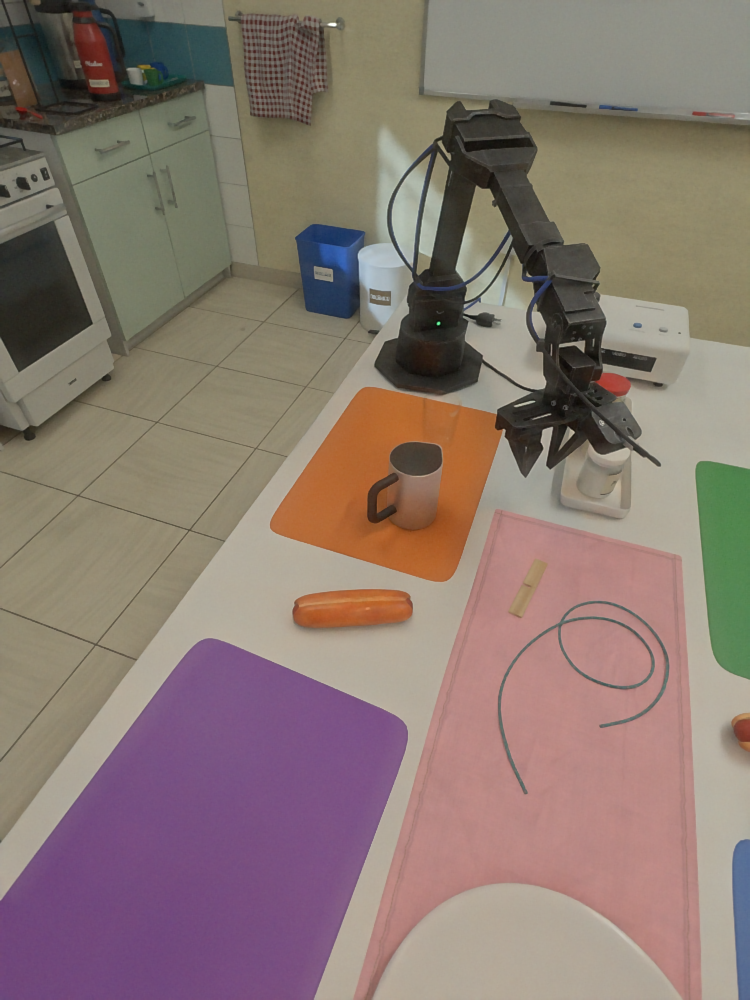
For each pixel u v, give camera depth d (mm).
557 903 472
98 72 2136
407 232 2689
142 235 2443
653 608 706
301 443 931
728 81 1952
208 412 2282
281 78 2375
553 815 538
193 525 1843
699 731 598
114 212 2271
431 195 2540
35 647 1522
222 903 487
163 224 2546
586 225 2402
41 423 2216
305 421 2247
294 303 2972
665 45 1946
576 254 623
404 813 538
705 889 500
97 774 560
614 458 784
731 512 826
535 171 2336
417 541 779
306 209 2791
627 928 479
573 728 597
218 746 579
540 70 2104
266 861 508
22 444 2124
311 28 2211
